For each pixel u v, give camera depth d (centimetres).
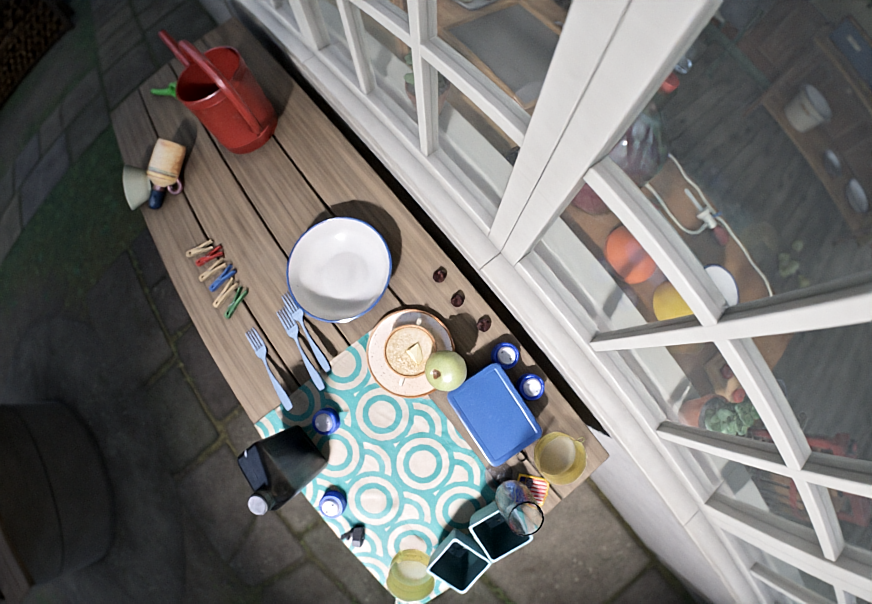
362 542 59.9
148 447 136.9
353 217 72.2
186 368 144.2
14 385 137.3
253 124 61.6
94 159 163.4
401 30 39.8
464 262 79.3
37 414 111.5
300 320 67.3
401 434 65.3
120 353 143.9
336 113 83.1
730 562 57.6
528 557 133.3
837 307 16.0
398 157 71.3
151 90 77.1
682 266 30.1
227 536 131.5
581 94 25.0
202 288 69.3
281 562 130.7
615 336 52.3
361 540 59.6
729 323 27.5
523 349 68.3
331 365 67.2
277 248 70.9
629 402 60.3
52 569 80.2
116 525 128.3
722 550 58.2
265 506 40.8
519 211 49.3
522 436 59.0
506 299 66.9
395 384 65.8
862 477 18.6
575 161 31.7
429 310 69.2
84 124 168.5
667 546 93.1
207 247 69.8
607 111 24.0
